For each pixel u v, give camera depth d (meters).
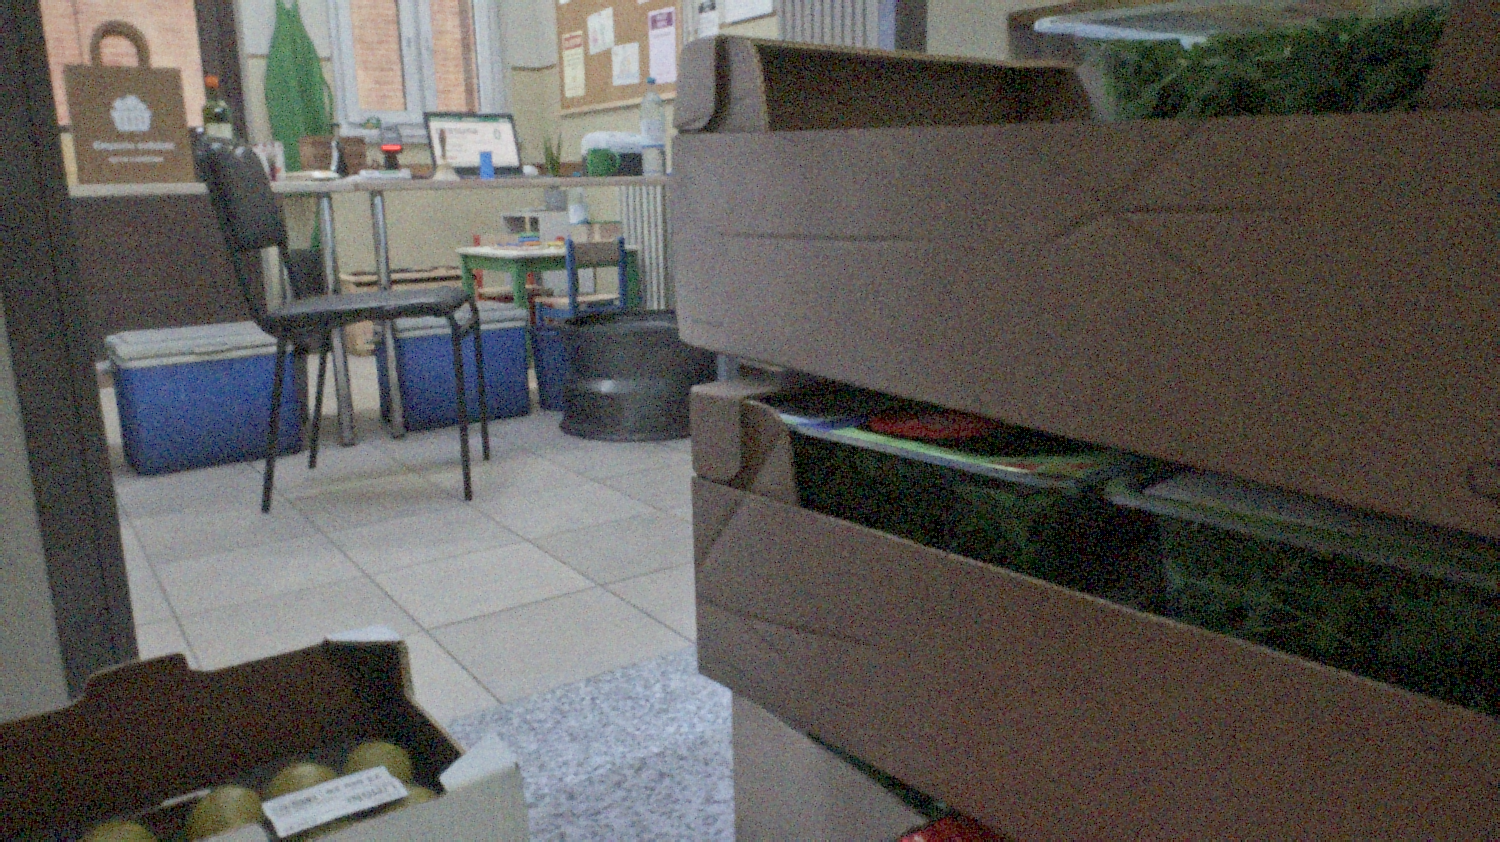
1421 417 0.405
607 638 1.751
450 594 1.958
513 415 3.474
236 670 0.843
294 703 0.874
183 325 5.020
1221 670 0.477
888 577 0.625
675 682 1.589
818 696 0.691
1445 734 0.411
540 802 1.285
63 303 0.932
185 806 0.836
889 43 1.437
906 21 1.434
